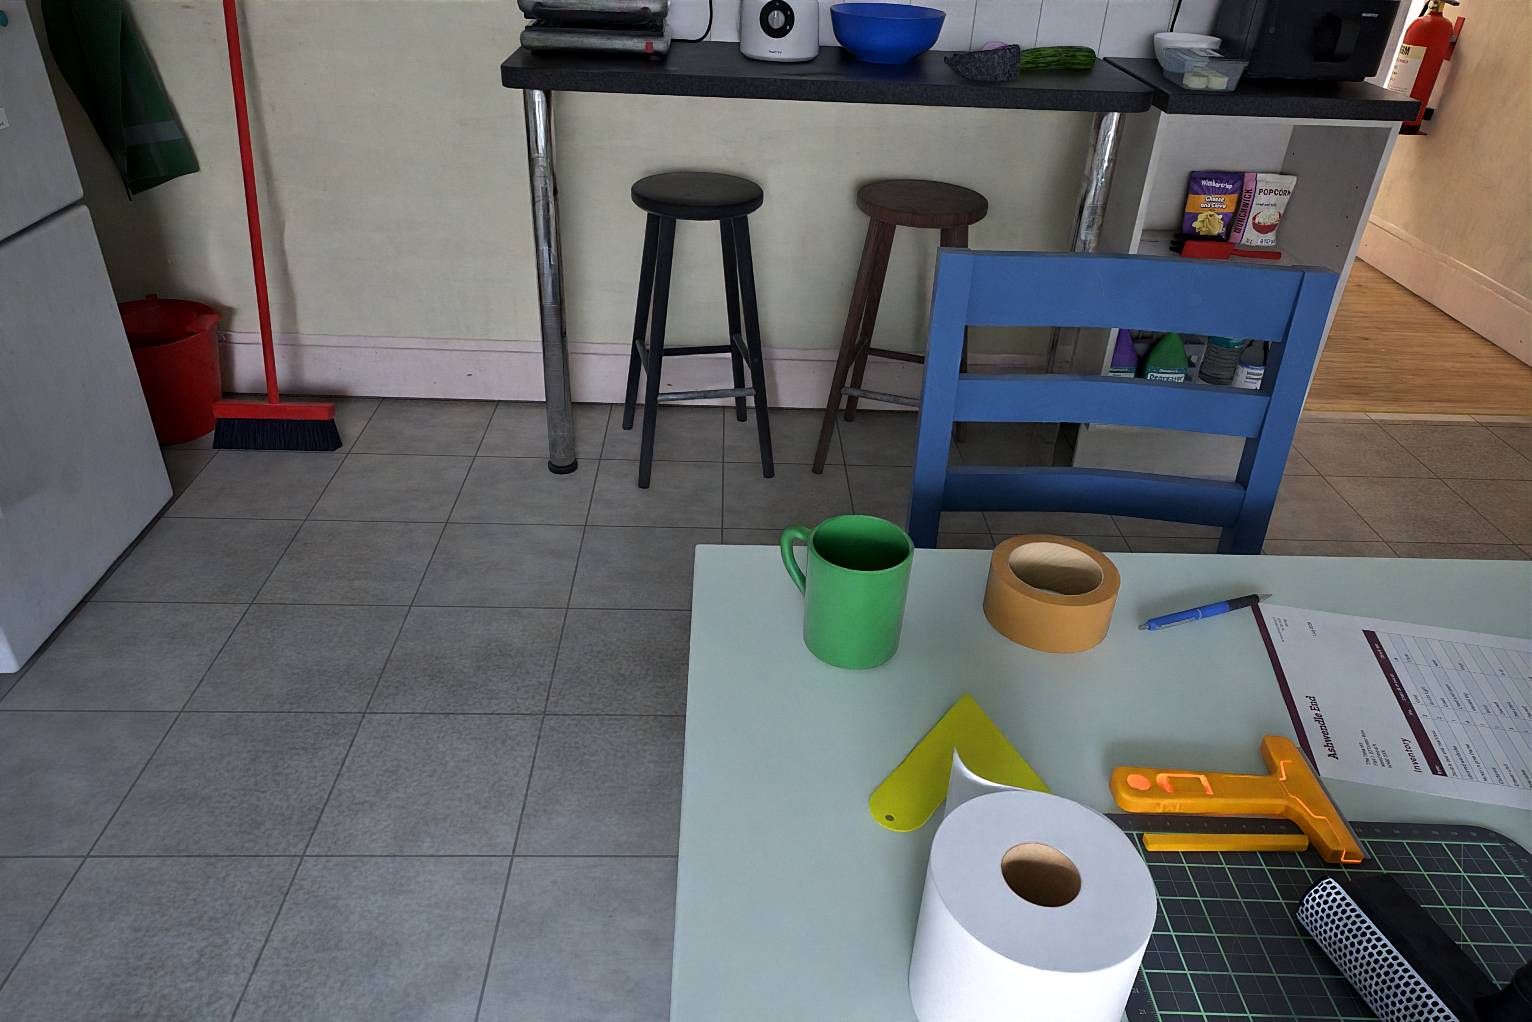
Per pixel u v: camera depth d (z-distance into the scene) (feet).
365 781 5.570
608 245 8.799
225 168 8.390
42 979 4.561
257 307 8.991
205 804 5.398
